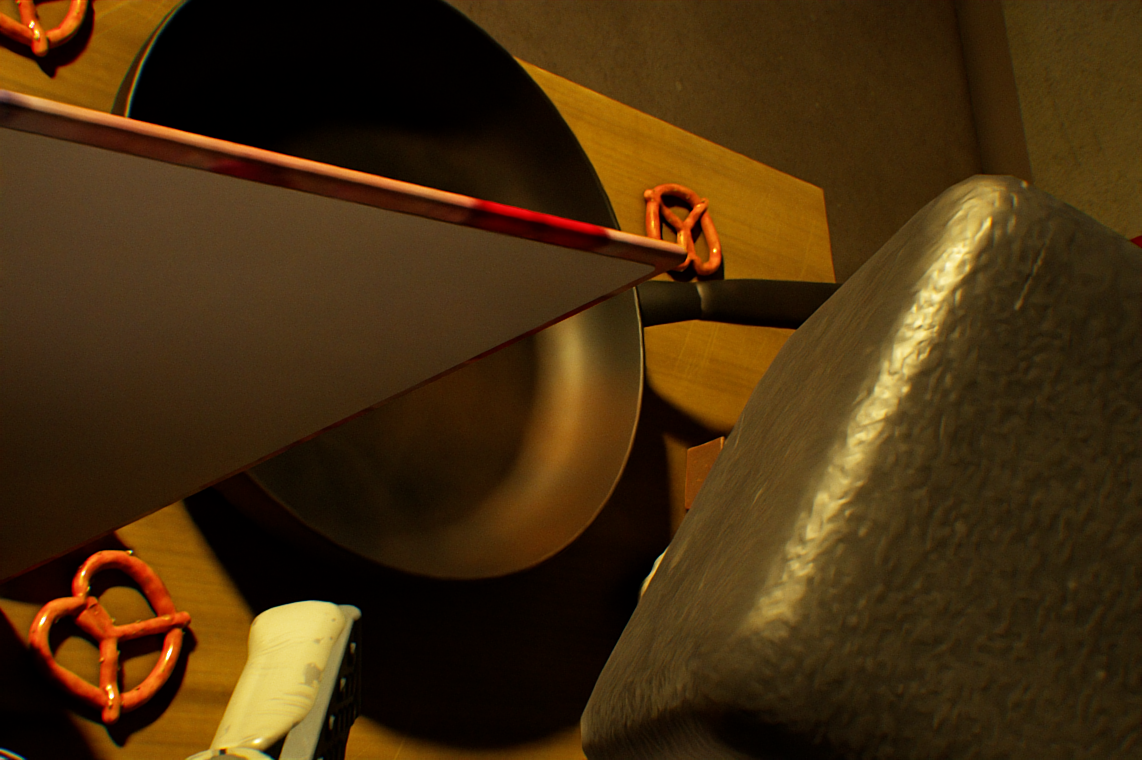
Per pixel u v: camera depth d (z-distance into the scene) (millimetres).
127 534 597
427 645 676
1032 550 56
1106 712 55
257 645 206
